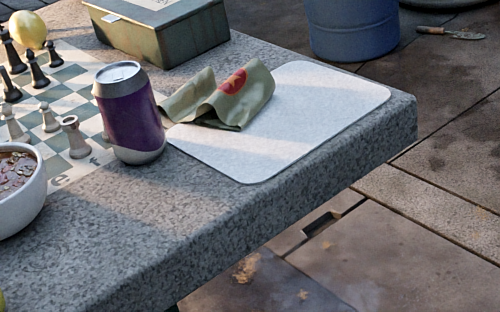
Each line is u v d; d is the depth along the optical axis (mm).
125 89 752
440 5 2687
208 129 852
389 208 1799
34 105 997
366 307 1518
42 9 1351
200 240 695
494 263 1573
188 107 903
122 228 719
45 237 728
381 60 2475
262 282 1637
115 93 752
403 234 1694
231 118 845
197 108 836
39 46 1166
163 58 1008
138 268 663
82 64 1092
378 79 2363
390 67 2420
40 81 1039
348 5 2344
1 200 707
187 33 1016
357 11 2356
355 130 801
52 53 1092
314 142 787
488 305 1465
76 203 771
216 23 1046
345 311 1518
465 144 1963
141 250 683
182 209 729
